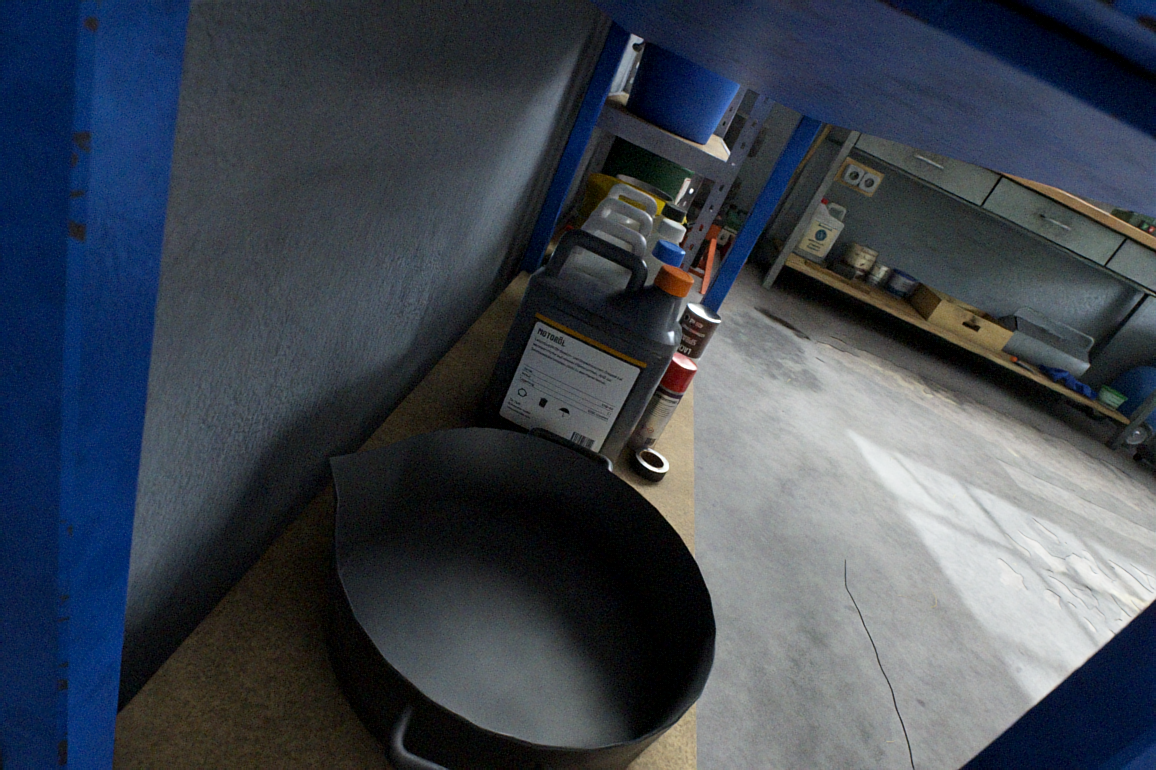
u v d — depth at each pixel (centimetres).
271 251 45.7
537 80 101.0
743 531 122.5
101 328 22.0
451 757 45.0
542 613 65.0
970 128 33.3
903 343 326.0
